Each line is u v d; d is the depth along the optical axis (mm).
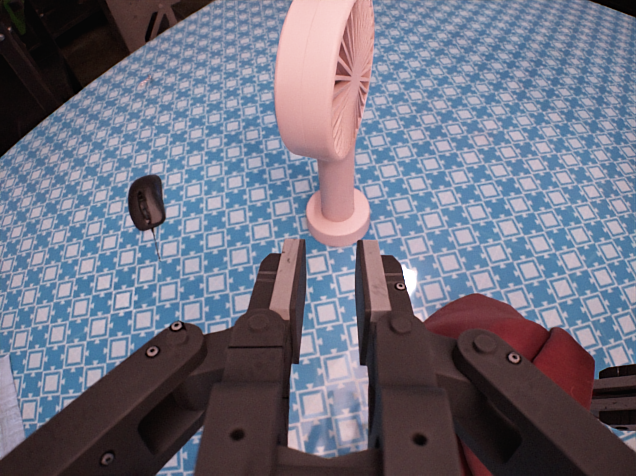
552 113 422
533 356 174
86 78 1958
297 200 375
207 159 416
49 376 293
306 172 394
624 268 307
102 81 538
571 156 383
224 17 611
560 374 158
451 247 334
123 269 347
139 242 362
